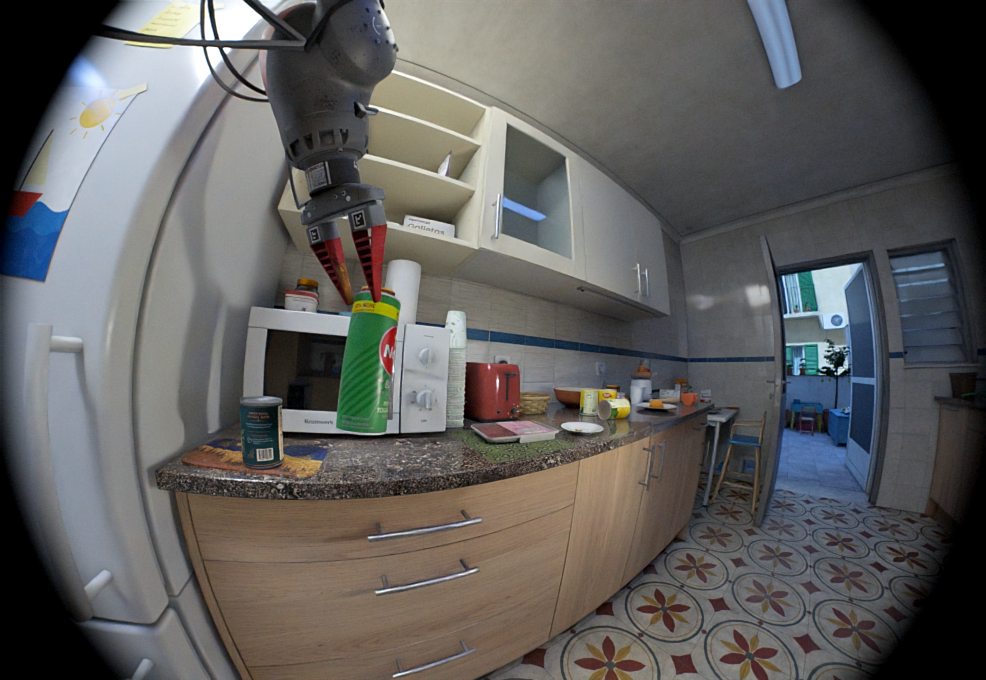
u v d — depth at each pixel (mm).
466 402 828
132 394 152
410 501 380
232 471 234
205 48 73
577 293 1179
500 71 976
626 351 1709
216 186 261
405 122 690
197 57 122
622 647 530
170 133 131
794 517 938
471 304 1108
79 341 86
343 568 305
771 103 685
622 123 1221
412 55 854
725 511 1286
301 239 663
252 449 257
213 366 349
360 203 227
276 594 236
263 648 191
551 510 537
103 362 107
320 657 239
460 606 402
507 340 1193
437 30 727
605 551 656
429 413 572
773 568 646
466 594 412
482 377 779
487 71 978
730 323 2003
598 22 634
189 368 271
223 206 299
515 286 1143
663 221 2222
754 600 530
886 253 706
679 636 509
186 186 192
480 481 406
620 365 1660
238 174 313
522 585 486
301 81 134
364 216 230
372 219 232
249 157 327
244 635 182
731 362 1971
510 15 657
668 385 2092
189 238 231
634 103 1050
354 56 134
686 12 463
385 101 756
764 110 747
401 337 549
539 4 593
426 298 1007
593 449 558
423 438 560
